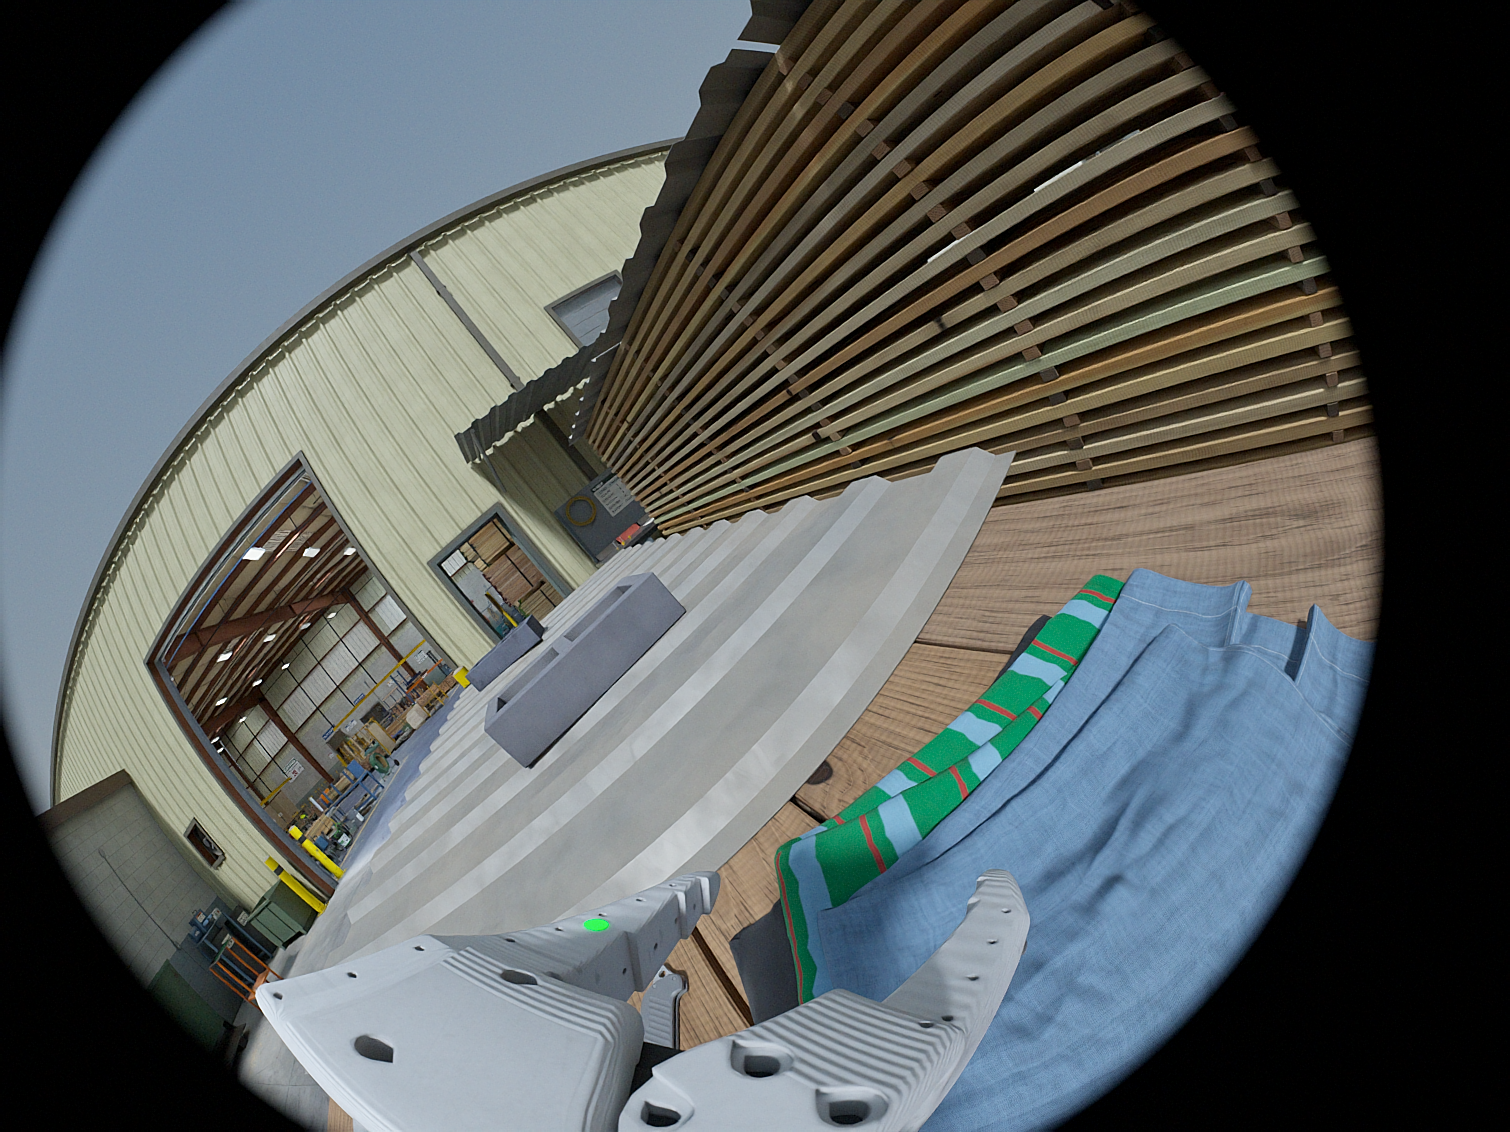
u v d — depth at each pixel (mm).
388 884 497
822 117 470
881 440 979
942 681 271
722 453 1575
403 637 18799
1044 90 190
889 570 410
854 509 627
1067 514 283
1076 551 248
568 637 827
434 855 535
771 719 348
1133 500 220
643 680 679
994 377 620
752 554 790
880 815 182
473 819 575
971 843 130
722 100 510
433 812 715
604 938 51
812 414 1081
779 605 560
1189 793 56
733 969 168
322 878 3308
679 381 1564
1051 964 52
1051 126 235
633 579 803
